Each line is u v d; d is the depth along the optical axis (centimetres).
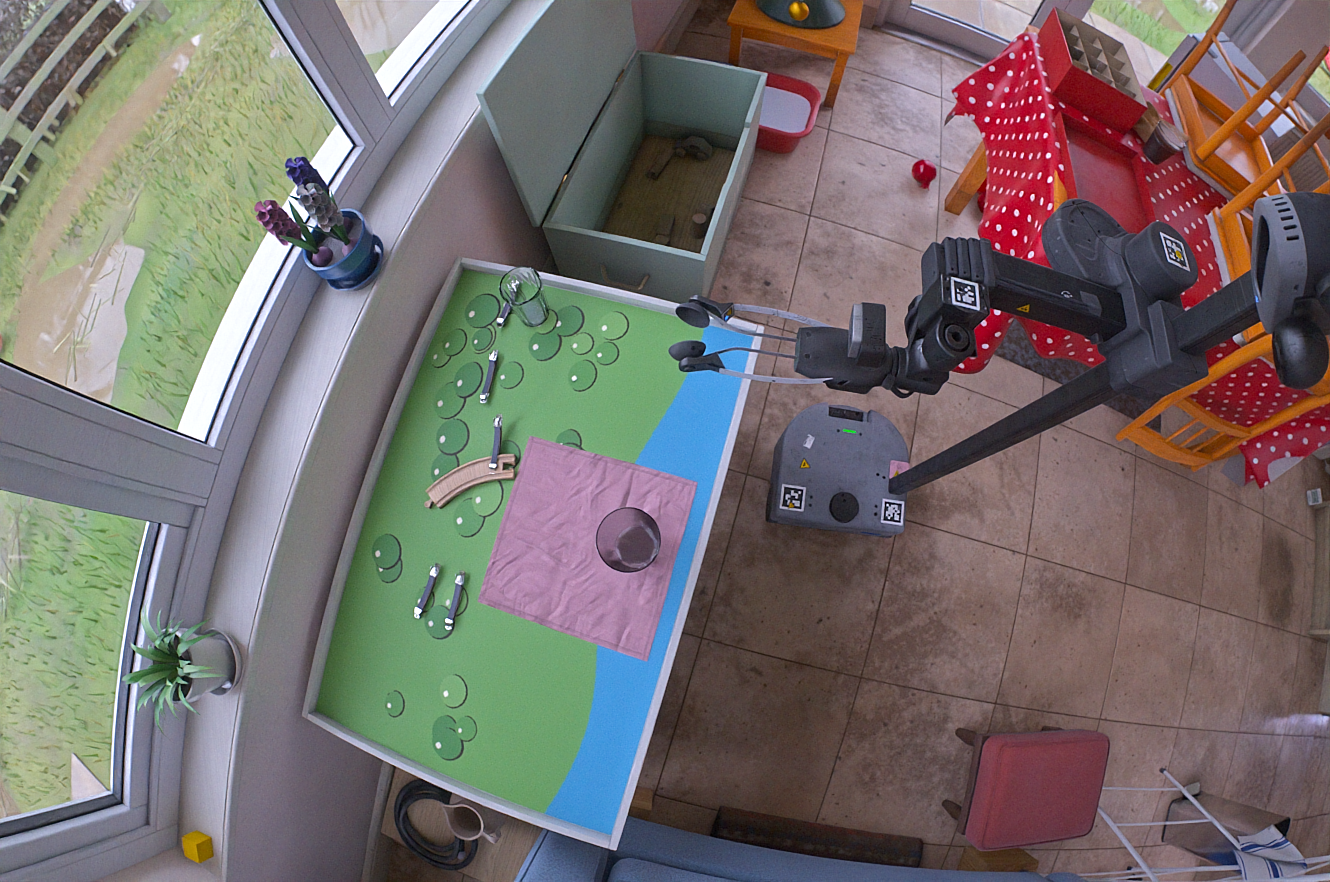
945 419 150.2
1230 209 75.0
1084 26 85.5
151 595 54.6
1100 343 50.5
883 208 166.5
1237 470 124.7
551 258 145.3
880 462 130.8
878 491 129.3
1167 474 146.7
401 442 88.2
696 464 87.6
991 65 105.7
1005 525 143.3
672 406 89.7
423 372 91.1
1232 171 78.8
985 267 46.0
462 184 91.2
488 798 74.1
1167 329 41.5
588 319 93.1
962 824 110.0
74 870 31.9
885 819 125.3
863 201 167.0
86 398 40.1
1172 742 125.9
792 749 130.5
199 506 61.7
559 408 89.5
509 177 107.6
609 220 158.2
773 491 135.3
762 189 167.3
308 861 81.8
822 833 121.0
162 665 51.9
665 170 162.8
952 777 127.5
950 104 180.6
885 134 174.8
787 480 129.8
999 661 134.7
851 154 171.8
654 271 126.1
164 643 49.7
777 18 149.5
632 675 80.3
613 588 83.2
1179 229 82.1
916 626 137.4
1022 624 136.9
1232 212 74.9
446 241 93.3
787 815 126.3
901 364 53.5
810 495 129.3
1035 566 140.6
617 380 90.6
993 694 132.6
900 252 162.6
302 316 74.9
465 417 89.2
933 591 139.4
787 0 144.8
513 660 80.6
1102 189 82.7
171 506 56.9
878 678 134.4
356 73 64.3
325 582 82.9
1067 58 80.6
